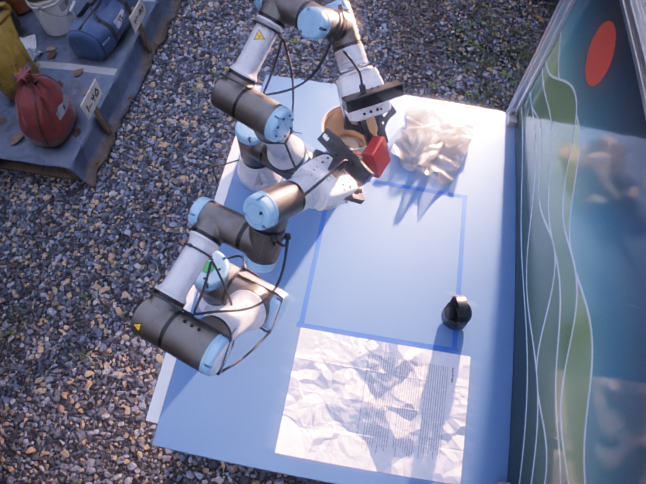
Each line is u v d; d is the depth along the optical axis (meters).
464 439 1.079
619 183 0.788
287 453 1.062
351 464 1.054
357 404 1.112
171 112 2.559
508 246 1.297
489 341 1.182
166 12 2.839
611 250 0.782
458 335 1.188
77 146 2.268
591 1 0.995
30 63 2.316
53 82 2.142
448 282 1.249
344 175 0.954
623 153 0.787
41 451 1.807
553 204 1.074
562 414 0.849
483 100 2.618
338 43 0.989
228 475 1.795
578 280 0.888
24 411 1.869
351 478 1.041
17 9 2.649
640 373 0.638
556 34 1.183
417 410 1.107
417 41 2.820
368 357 1.161
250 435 1.077
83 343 2.008
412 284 1.245
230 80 0.973
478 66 2.745
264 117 0.946
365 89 0.957
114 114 2.502
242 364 1.148
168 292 0.834
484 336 1.187
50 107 2.110
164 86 2.639
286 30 2.845
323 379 1.136
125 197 2.321
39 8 2.411
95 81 2.216
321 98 1.513
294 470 1.046
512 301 1.228
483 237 1.308
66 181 2.360
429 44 2.819
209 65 2.709
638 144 0.741
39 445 1.811
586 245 0.879
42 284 2.111
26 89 2.034
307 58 2.752
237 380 1.131
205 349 0.793
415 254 1.282
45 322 2.038
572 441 0.790
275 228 0.828
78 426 1.857
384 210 1.339
